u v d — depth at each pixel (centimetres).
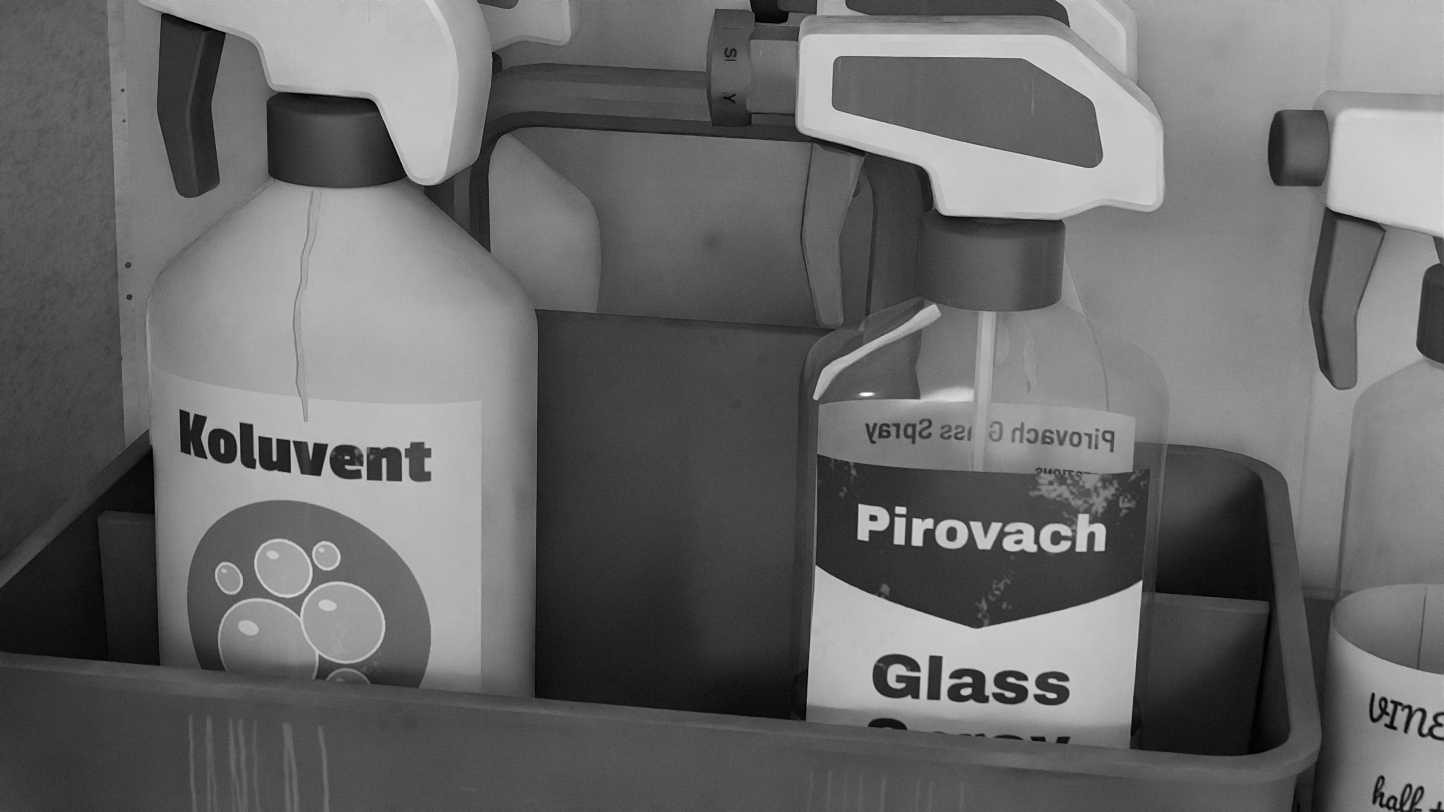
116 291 90.4
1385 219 64.2
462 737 64.3
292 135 64.6
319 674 67.0
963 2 72.9
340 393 64.8
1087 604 64.5
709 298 87.6
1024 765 62.0
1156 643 72.3
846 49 62.2
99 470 90.1
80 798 66.5
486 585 66.7
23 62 81.8
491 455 65.8
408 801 65.1
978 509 63.8
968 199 63.1
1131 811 62.4
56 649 73.4
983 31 62.1
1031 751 61.9
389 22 63.6
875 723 65.6
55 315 85.6
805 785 63.4
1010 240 62.9
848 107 62.6
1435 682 65.9
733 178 86.3
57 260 85.4
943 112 62.5
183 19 65.7
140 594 76.3
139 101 88.9
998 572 64.2
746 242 86.8
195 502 67.0
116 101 88.8
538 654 75.0
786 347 71.4
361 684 64.4
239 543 66.7
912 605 64.6
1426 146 63.7
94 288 88.5
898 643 65.0
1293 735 63.1
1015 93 62.3
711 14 84.9
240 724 65.1
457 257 65.5
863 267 86.4
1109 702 65.5
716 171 86.3
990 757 62.0
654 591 74.0
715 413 72.3
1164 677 72.6
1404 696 66.4
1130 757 61.7
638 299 88.0
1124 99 62.2
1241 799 62.1
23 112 82.1
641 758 63.8
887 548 64.3
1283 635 68.8
